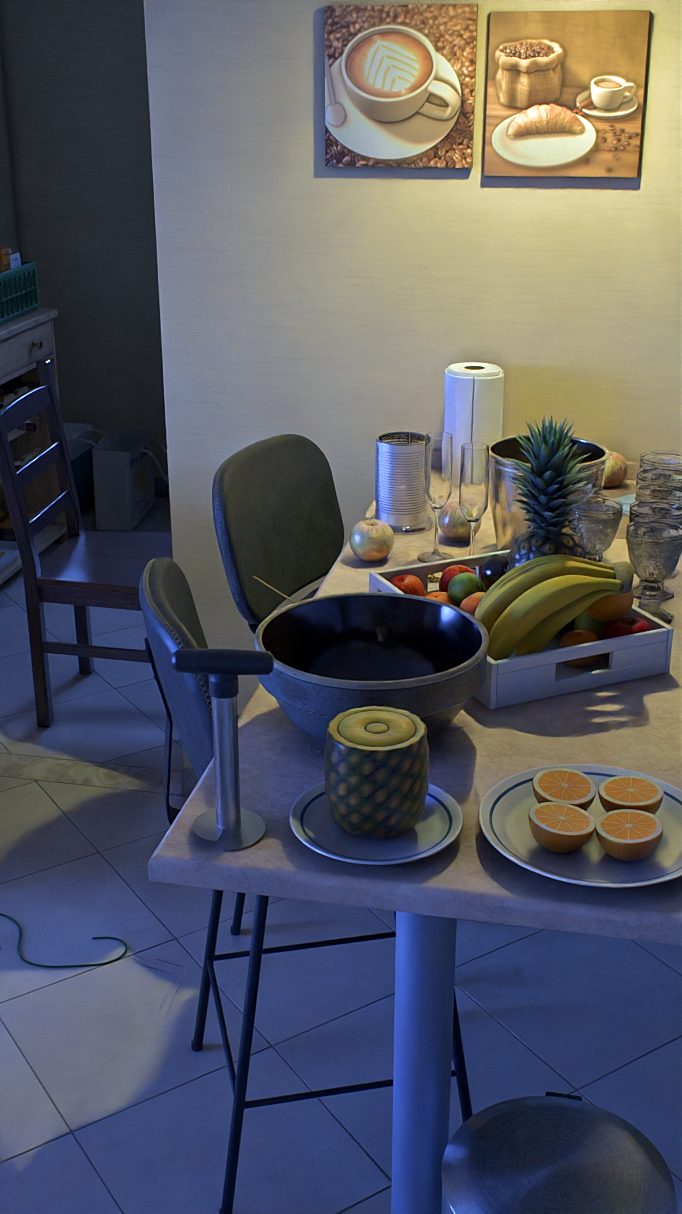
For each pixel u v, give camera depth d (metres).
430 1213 1.917
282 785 1.647
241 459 2.615
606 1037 2.558
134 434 5.551
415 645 1.869
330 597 1.871
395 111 2.674
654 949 2.811
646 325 2.744
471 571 2.159
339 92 2.683
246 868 1.482
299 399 2.956
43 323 4.809
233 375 2.967
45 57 5.187
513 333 2.806
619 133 2.603
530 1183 1.673
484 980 2.718
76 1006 2.646
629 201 2.663
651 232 2.675
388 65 2.645
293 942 2.837
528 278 2.758
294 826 1.521
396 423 2.930
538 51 2.580
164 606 1.894
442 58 2.620
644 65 2.550
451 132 2.667
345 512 3.032
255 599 2.584
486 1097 2.410
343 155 2.727
